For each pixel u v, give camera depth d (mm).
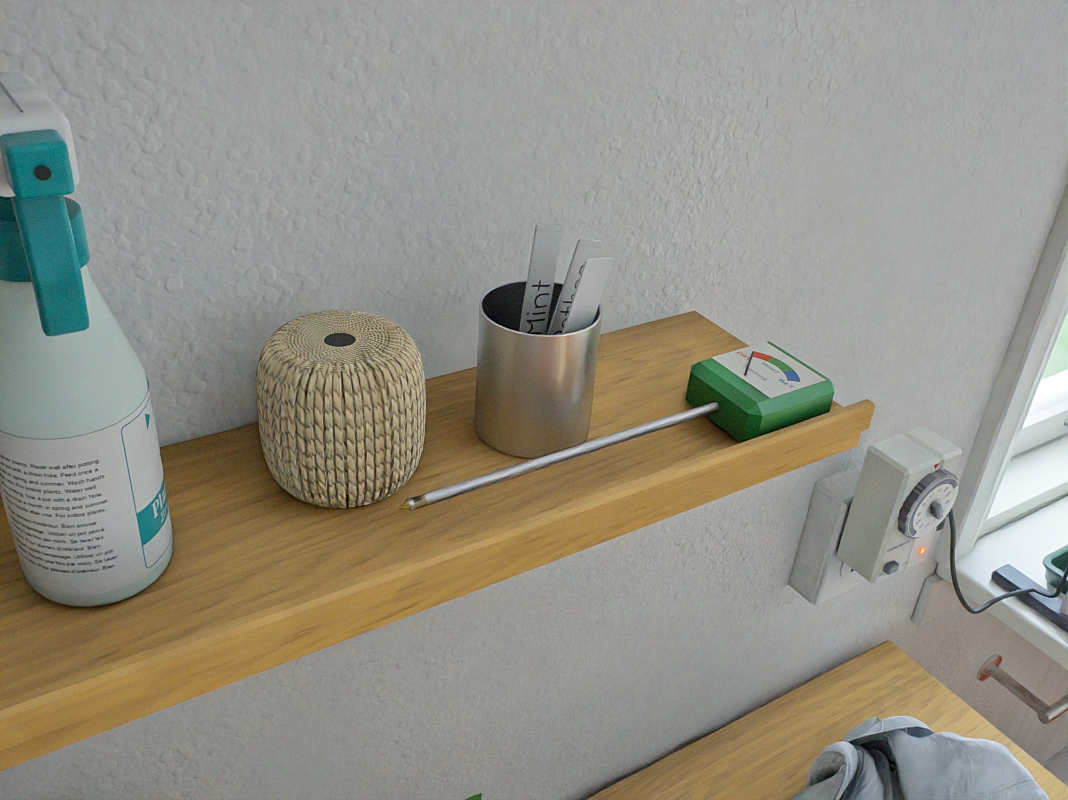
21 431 354
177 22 410
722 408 530
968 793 790
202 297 473
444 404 544
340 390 427
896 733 799
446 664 706
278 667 619
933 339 849
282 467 452
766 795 896
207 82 427
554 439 502
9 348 346
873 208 718
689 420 525
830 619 1002
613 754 897
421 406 461
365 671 664
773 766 923
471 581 445
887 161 701
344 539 446
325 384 427
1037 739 1626
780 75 606
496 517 466
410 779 750
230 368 500
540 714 802
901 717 804
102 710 361
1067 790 922
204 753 620
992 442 966
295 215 479
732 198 635
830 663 1053
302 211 480
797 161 651
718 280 665
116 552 389
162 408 490
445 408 541
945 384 898
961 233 794
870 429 865
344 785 710
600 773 901
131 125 419
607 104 547
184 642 371
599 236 590
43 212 305
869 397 839
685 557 806
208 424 509
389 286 527
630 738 900
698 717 951
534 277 507
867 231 727
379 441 443
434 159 505
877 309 782
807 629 986
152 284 457
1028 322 904
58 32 388
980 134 744
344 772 703
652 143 577
